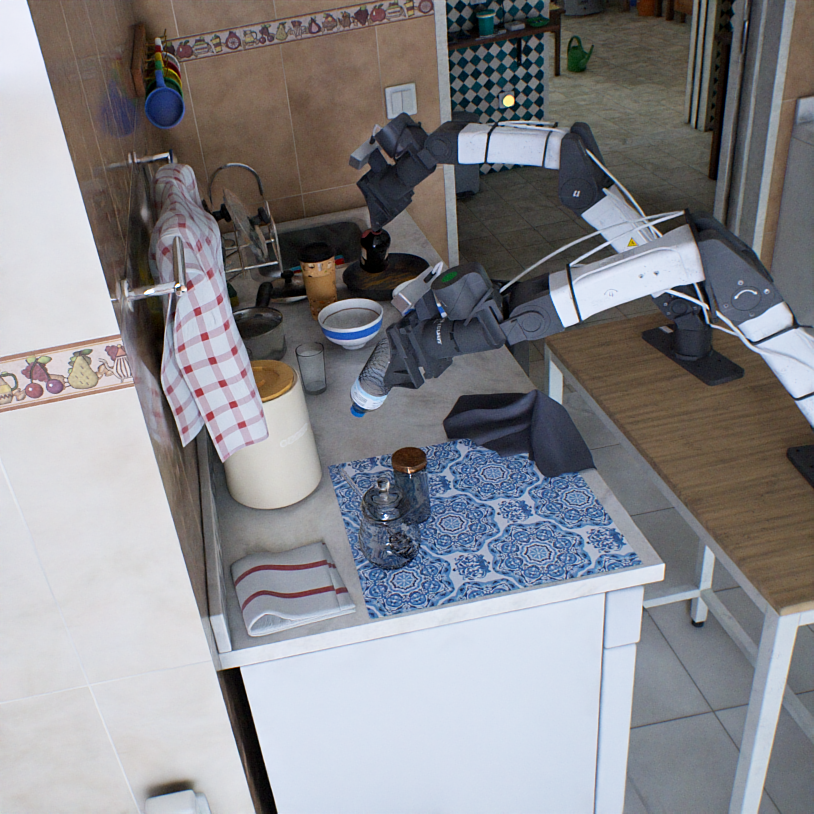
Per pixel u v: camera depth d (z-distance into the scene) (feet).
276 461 4.535
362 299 6.093
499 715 4.351
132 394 2.918
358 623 3.924
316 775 4.419
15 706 3.588
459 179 15.649
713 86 16.348
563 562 4.039
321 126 7.826
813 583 3.649
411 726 4.314
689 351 5.082
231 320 3.733
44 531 3.159
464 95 15.885
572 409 9.942
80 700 3.615
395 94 7.699
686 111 17.216
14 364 2.810
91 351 2.819
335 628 3.920
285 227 8.081
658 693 6.706
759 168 8.597
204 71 7.473
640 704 6.650
